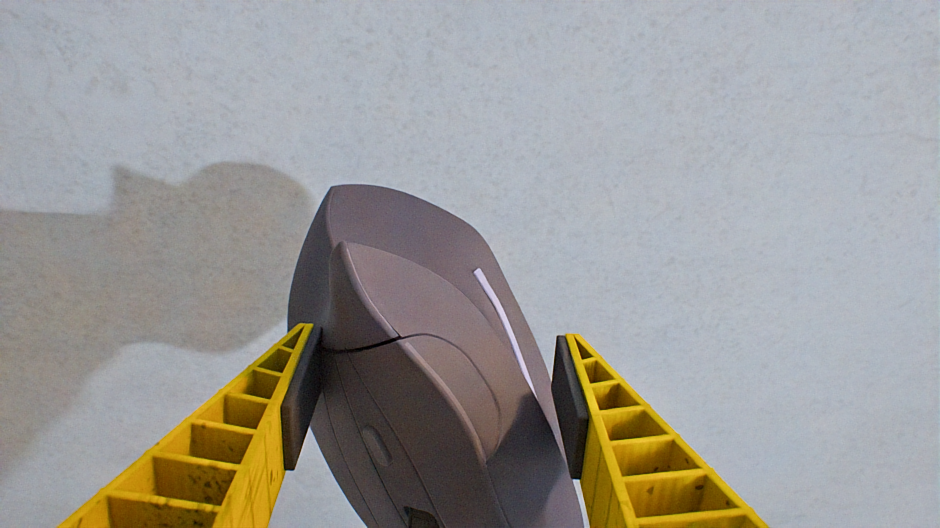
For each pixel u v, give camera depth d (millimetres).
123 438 436
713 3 248
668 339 381
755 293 357
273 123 278
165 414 419
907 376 412
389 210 198
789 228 326
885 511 537
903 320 376
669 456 123
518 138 286
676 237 328
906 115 284
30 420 419
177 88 266
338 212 192
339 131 282
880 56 265
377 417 139
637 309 363
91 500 100
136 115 274
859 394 424
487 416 135
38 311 352
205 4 243
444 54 259
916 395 426
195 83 265
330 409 154
